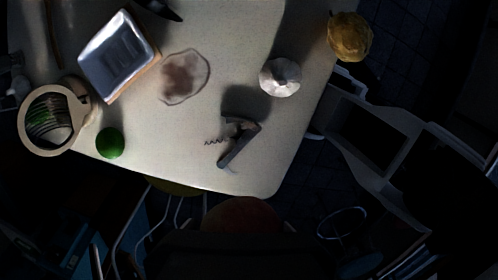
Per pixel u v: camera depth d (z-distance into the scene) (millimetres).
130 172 1076
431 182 224
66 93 184
